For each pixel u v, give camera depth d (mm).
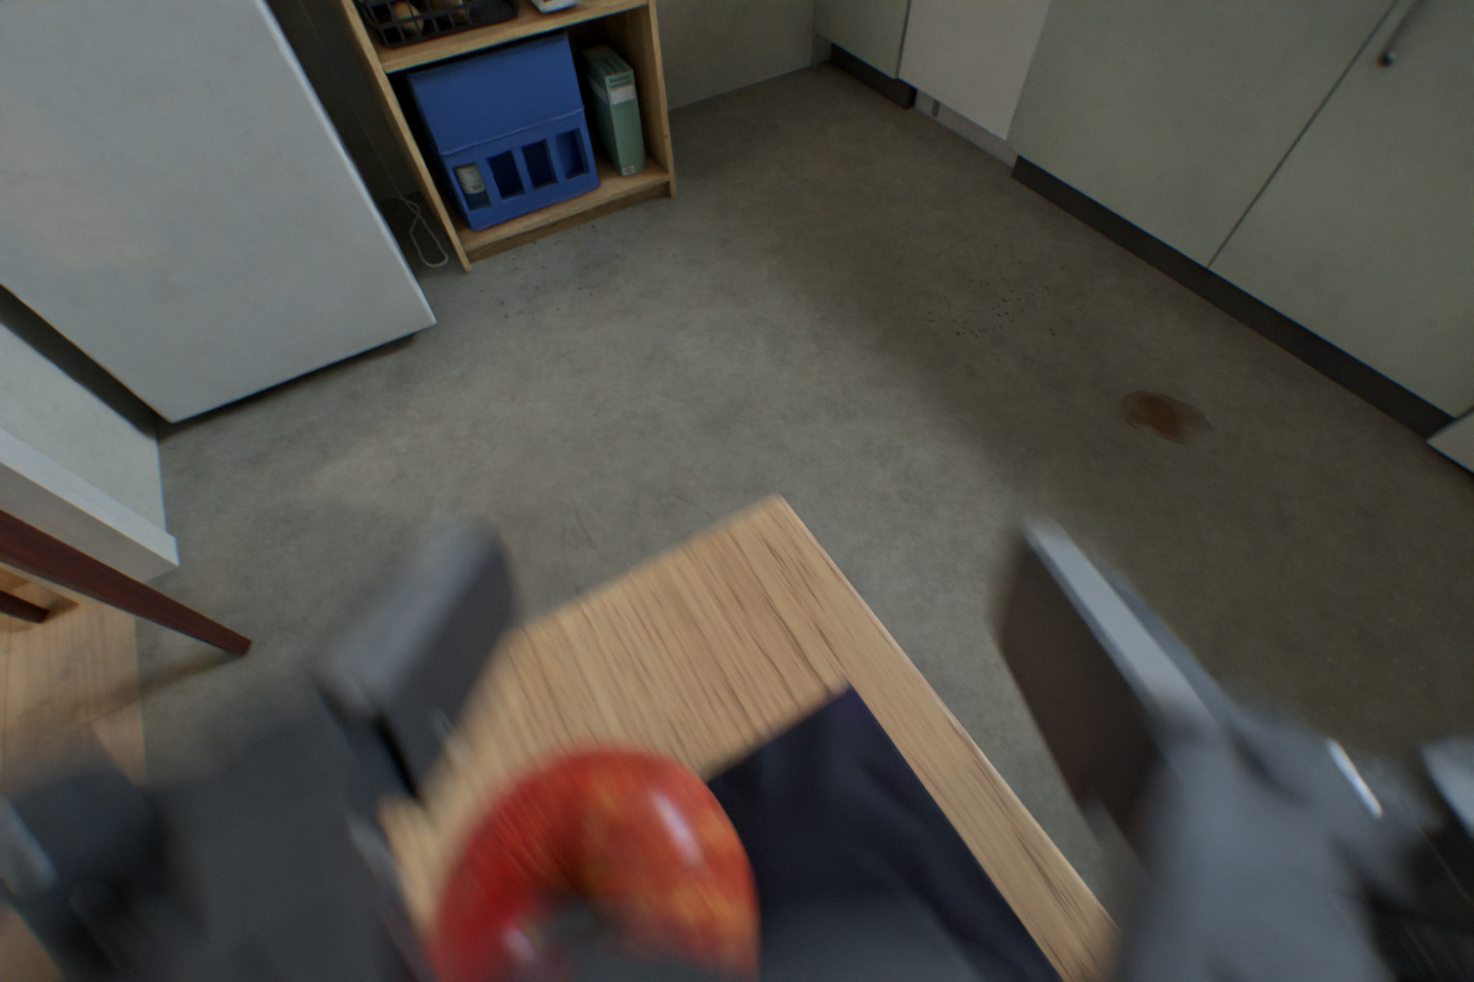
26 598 1086
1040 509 1126
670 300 1468
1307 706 927
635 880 127
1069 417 1241
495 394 1319
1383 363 1136
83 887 57
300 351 1267
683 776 147
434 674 81
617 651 223
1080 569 87
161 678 1001
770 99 1983
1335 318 1167
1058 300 1429
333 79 1486
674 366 1349
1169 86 1230
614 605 233
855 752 201
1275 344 1333
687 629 227
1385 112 991
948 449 1206
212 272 1090
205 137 959
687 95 1958
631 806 132
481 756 205
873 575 1064
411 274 1338
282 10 1359
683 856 129
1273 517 1104
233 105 950
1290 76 1069
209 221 1036
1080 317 1397
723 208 1665
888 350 1357
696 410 1279
